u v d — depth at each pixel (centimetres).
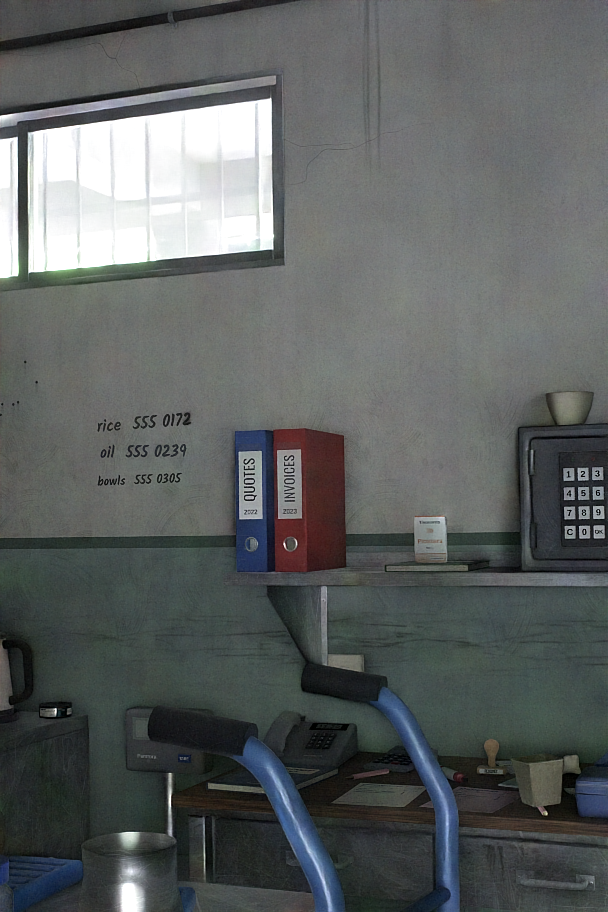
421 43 324.4
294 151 335.6
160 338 347.4
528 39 314.7
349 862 260.1
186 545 342.4
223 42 344.0
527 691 309.0
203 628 339.8
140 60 352.7
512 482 312.2
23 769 321.9
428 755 141.7
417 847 255.6
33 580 358.7
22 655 338.0
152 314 348.5
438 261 320.8
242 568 302.4
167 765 332.2
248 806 267.4
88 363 355.0
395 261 324.7
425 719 317.7
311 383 331.5
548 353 310.2
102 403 353.0
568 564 273.0
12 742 317.9
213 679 338.2
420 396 321.1
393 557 321.7
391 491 322.9
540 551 275.4
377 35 328.6
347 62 331.3
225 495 338.9
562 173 310.6
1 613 362.0
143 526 347.2
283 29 337.9
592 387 306.2
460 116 320.1
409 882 255.9
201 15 344.1
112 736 348.2
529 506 276.4
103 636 350.3
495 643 312.2
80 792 345.4
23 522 360.5
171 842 133.3
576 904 244.3
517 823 247.6
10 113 366.5
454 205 319.8
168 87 348.9
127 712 336.9
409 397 322.1
